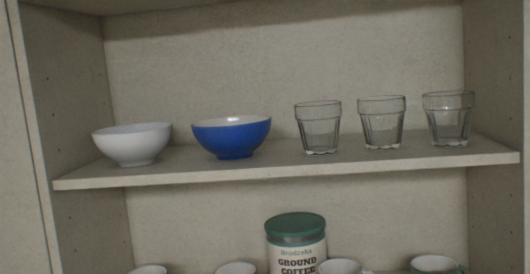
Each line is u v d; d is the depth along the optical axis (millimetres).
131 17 1029
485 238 912
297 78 1012
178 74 1038
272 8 993
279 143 977
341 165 751
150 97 1054
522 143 709
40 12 814
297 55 1004
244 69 1021
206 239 1096
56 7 857
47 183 799
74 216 876
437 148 794
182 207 1090
